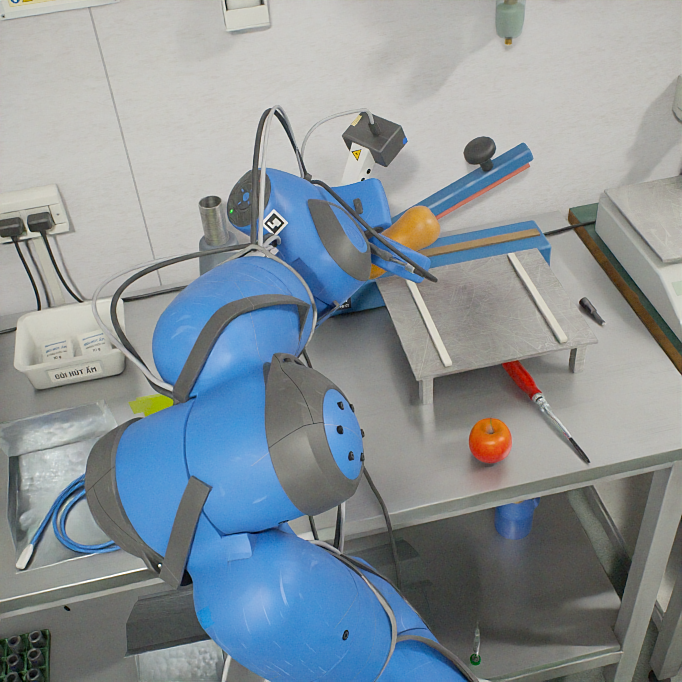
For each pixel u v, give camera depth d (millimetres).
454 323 1375
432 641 830
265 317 715
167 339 693
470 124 1550
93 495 670
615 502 1895
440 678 815
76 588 1163
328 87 1448
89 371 1422
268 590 639
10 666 1684
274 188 987
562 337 1323
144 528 662
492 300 1409
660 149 1673
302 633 655
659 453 1249
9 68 1320
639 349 1404
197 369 674
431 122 1531
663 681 1811
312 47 1399
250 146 1487
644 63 1546
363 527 1211
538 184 1665
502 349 1325
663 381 1349
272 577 643
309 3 1353
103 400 1201
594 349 1411
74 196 1477
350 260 984
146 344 1498
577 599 1732
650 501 1413
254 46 1378
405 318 1392
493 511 1901
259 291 730
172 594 1788
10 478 1260
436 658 836
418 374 1298
